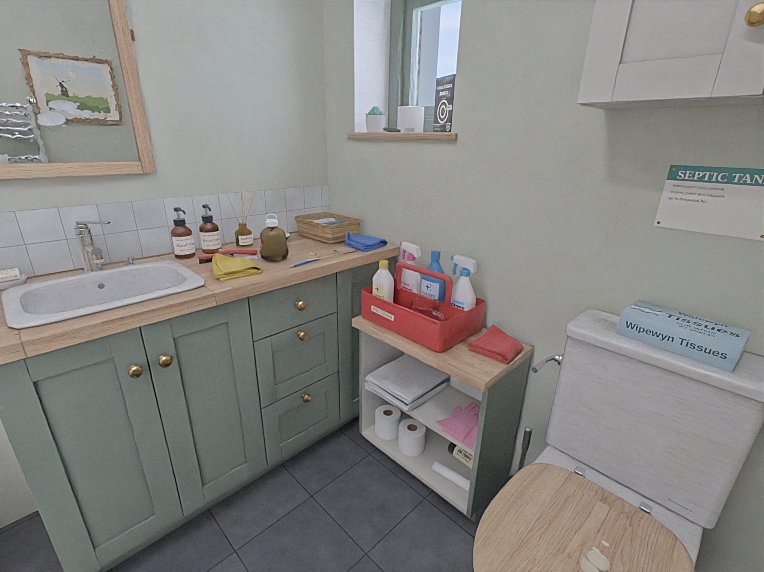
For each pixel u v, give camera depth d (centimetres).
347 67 159.9
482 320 136.2
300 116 168.0
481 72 120.3
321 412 158.6
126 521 112.5
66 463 97.3
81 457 99.4
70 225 122.0
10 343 81.1
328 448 167.3
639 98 78.9
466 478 140.0
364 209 173.6
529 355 127.4
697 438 86.8
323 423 160.1
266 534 130.7
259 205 164.9
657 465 94.2
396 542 128.8
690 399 85.9
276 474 154.0
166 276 128.8
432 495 146.0
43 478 93.9
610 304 110.1
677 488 92.2
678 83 74.2
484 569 77.0
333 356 153.5
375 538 130.0
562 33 102.3
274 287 122.5
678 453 90.2
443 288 139.4
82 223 118.0
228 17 138.1
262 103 154.9
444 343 121.9
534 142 114.1
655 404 91.2
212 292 109.2
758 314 88.3
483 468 126.9
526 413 139.0
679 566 78.0
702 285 94.2
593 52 82.6
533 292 125.8
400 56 164.0
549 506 90.0
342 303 149.1
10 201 111.6
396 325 133.2
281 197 171.2
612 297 109.3
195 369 114.8
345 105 166.1
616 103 83.6
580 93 86.2
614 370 95.9
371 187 167.0
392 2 160.1
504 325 136.6
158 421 110.3
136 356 101.4
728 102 78.0
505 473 145.1
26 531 130.5
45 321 89.0
